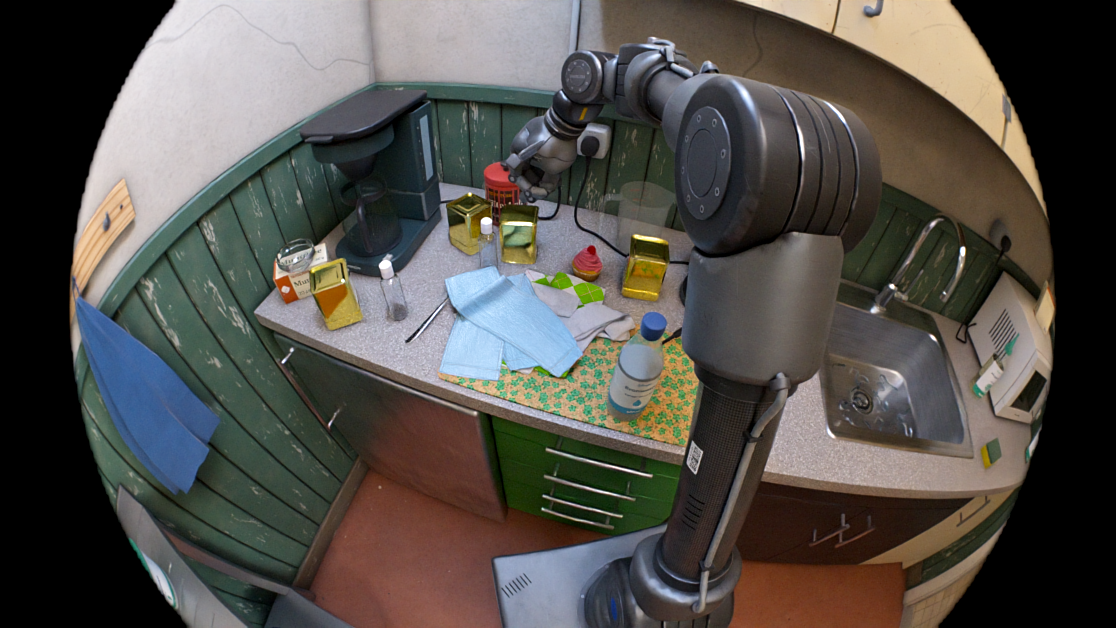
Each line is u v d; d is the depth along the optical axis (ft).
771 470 1.903
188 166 1.585
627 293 2.732
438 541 4.059
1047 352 1.424
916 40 1.018
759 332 0.675
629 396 1.894
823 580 3.676
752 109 0.541
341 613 3.207
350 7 2.367
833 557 3.209
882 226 2.683
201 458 1.785
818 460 1.933
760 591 3.697
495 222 3.219
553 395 2.174
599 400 2.169
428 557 3.904
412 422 2.707
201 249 1.875
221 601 1.121
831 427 2.072
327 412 3.345
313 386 2.973
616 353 2.403
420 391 2.374
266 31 1.731
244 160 2.007
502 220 2.709
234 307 2.276
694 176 0.737
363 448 3.778
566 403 2.144
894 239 2.708
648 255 2.551
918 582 3.020
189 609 0.905
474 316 2.482
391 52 2.855
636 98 1.255
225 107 1.707
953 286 1.897
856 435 2.028
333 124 2.045
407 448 3.202
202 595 1.064
